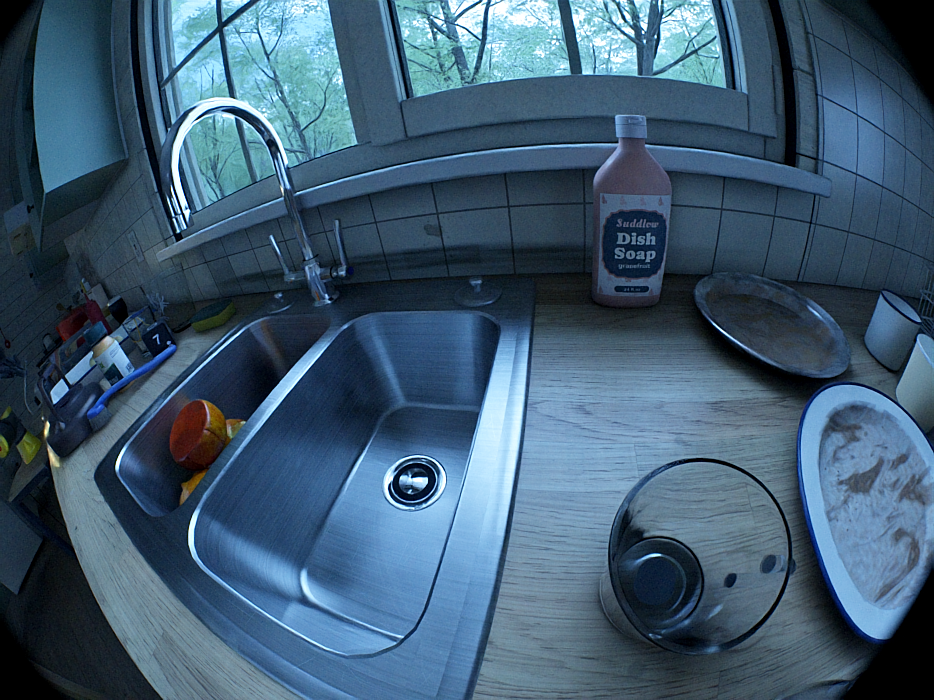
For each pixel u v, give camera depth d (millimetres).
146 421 306
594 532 155
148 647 74
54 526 711
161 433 326
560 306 378
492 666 100
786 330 240
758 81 201
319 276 477
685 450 182
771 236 306
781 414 169
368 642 169
